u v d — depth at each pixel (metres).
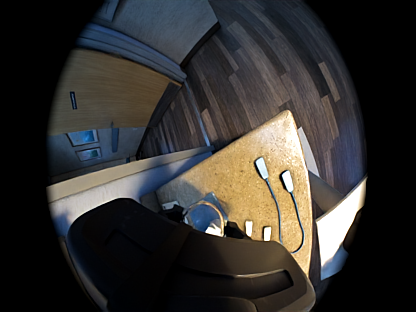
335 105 0.343
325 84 0.372
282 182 0.147
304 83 0.522
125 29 0.406
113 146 1.665
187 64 1.248
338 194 0.150
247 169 0.185
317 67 0.381
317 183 0.300
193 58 1.172
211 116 1.176
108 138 1.393
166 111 1.662
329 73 0.305
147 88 1.031
